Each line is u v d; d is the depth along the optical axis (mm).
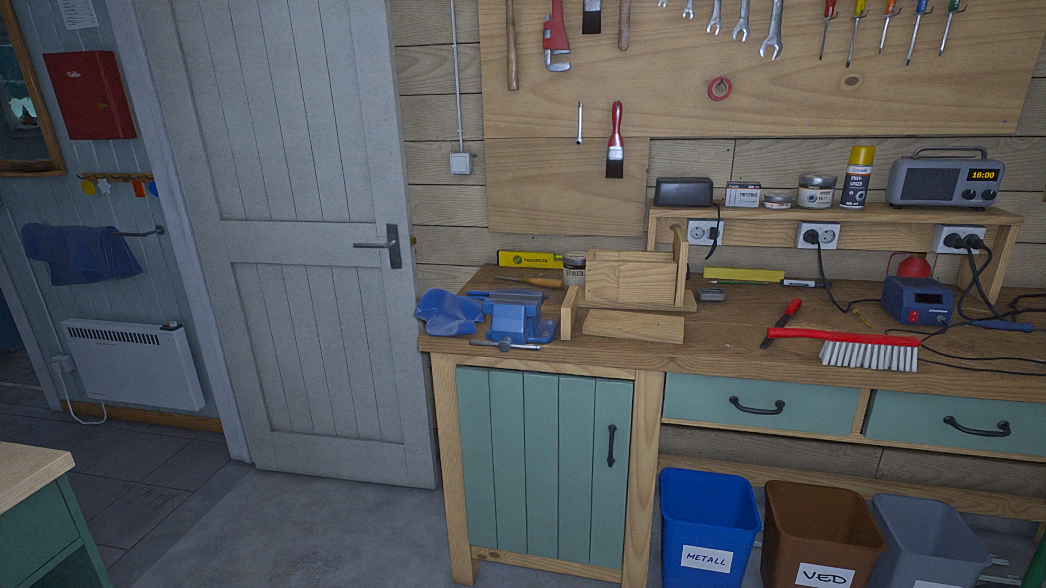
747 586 1664
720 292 1494
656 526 1902
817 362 1152
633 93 1555
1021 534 1818
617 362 1239
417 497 2070
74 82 1904
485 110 1668
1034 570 1511
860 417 1202
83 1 1868
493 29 1576
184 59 1649
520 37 1568
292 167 1714
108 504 2079
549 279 1617
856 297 1496
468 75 1669
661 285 1418
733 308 1445
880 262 1601
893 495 1560
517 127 1665
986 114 1385
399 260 1748
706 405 1256
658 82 1530
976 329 1284
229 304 1950
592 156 1647
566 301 1295
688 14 1452
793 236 1511
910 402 1145
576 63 1560
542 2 1521
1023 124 1400
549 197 1724
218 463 2296
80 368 2453
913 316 1300
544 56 1529
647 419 1321
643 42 1501
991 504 1736
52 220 2273
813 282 1572
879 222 1449
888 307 1378
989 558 1346
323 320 1912
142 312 2352
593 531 1472
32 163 2074
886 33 1370
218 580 1736
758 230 1527
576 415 1345
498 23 1567
